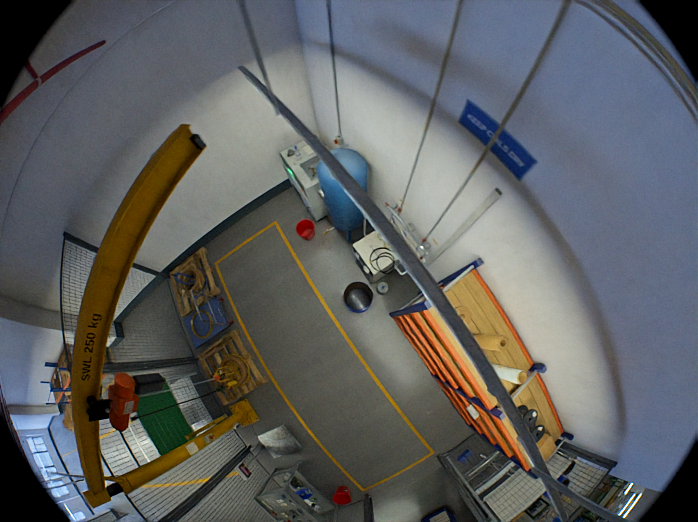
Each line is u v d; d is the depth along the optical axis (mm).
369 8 803
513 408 626
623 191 395
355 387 3028
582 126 441
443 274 2430
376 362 3136
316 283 3500
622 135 287
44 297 1022
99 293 503
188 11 654
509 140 834
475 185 1265
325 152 974
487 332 1585
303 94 2427
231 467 1929
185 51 1028
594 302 737
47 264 974
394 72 1158
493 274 1586
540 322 1263
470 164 1193
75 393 296
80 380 355
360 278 3511
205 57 1235
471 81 779
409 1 599
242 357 3055
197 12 724
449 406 2873
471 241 1643
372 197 3012
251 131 2484
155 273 3113
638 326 436
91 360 448
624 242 468
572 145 537
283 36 1508
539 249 1029
